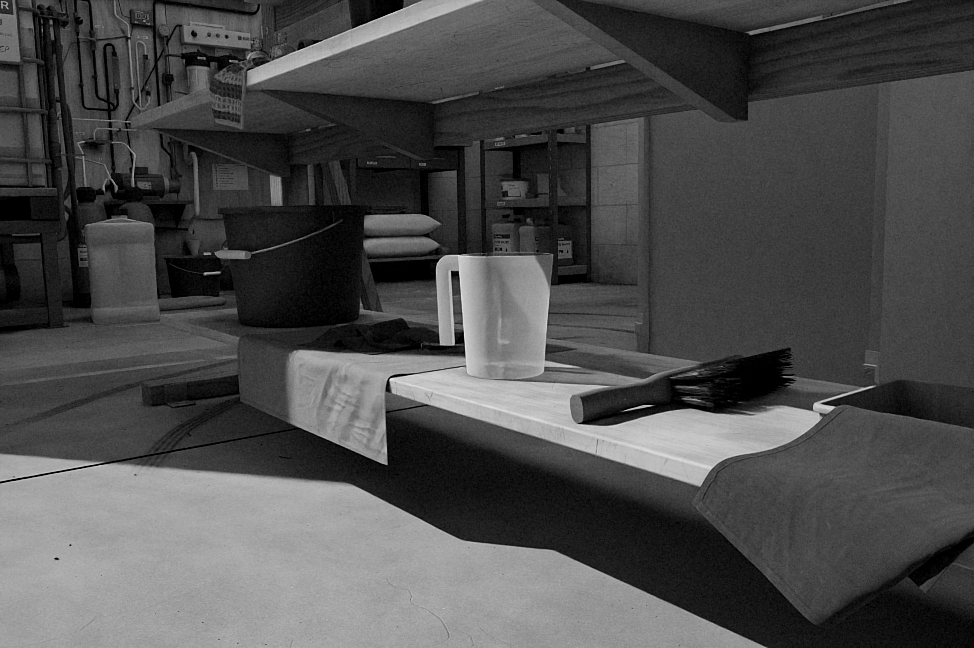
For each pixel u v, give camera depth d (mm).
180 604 869
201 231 4773
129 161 4488
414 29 876
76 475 1324
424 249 5206
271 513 1134
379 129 1375
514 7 792
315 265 1529
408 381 1011
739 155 1844
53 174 3331
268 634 802
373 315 1713
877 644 761
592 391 798
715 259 1940
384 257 5069
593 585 894
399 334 1283
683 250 2044
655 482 1233
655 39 836
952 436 586
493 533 1047
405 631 803
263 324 1546
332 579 922
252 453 1430
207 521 1109
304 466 1348
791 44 890
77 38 4250
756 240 1814
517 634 792
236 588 904
